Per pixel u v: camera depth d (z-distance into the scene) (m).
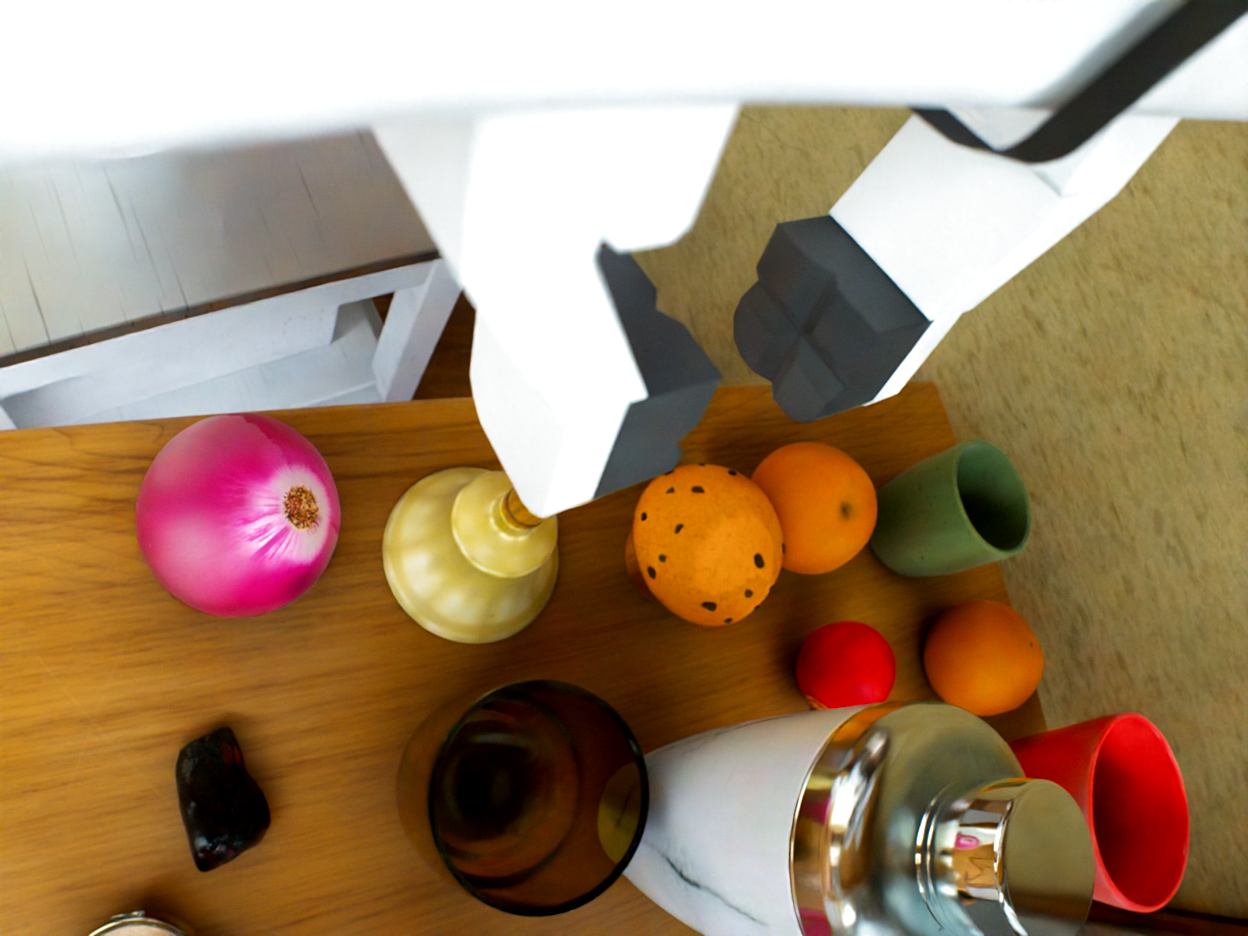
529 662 0.326
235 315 0.452
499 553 0.276
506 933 0.282
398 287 0.533
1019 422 0.536
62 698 0.238
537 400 0.059
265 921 0.245
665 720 0.346
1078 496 0.499
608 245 1.043
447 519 0.282
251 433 0.239
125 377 0.564
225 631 0.272
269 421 0.251
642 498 0.333
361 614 0.299
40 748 0.230
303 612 0.289
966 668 0.387
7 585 0.240
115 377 0.555
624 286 0.064
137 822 0.237
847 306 0.072
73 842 0.225
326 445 0.315
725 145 0.802
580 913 0.298
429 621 0.305
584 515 0.362
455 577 0.290
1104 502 0.482
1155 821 0.377
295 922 0.249
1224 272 0.395
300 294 0.471
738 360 0.830
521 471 0.067
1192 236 0.408
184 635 0.265
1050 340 0.505
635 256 0.997
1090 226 0.465
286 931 0.247
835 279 0.074
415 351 0.656
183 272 0.417
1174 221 0.416
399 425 0.333
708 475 0.330
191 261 0.421
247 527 0.226
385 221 0.493
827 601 0.415
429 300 0.575
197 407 0.634
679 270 0.910
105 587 0.256
